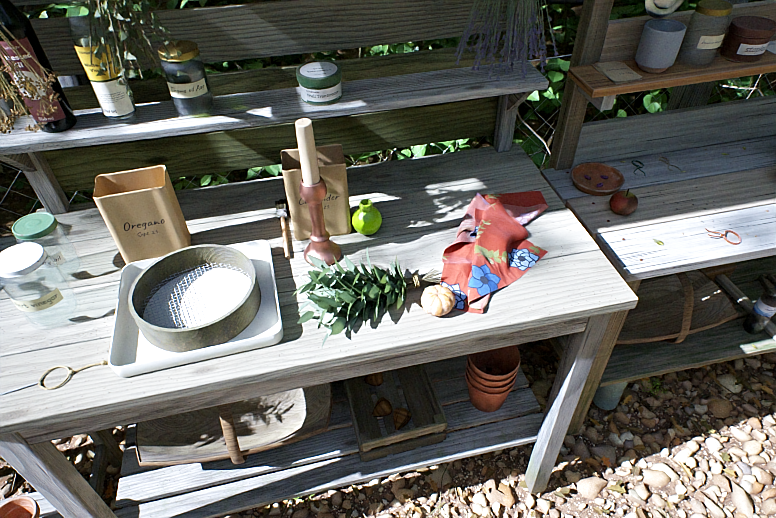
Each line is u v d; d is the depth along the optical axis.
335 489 1.558
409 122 1.269
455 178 1.264
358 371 0.966
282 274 1.038
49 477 0.959
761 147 1.479
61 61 1.022
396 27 1.117
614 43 1.215
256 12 1.039
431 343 0.925
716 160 1.439
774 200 1.308
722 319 1.489
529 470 1.490
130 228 0.998
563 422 1.274
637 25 1.199
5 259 0.882
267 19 1.051
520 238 1.087
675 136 1.437
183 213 1.183
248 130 1.192
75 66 1.033
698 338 1.575
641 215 1.277
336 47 1.116
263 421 1.407
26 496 1.165
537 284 1.006
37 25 0.977
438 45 2.365
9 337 0.937
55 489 0.986
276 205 1.186
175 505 1.280
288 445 1.383
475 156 1.331
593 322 1.027
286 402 1.433
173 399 0.867
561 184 1.375
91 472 1.456
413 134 1.293
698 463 1.607
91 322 0.958
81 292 1.012
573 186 1.367
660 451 1.635
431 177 1.268
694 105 1.496
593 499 1.531
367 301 0.945
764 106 1.438
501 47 1.198
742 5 1.233
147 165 1.194
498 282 0.999
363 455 1.323
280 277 1.032
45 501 1.236
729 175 1.388
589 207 1.303
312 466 1.341
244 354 0.900
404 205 1.191
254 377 0.877
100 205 0.950
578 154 1.402
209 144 1.193
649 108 2.058
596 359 1.392
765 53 1.248
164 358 0.861
